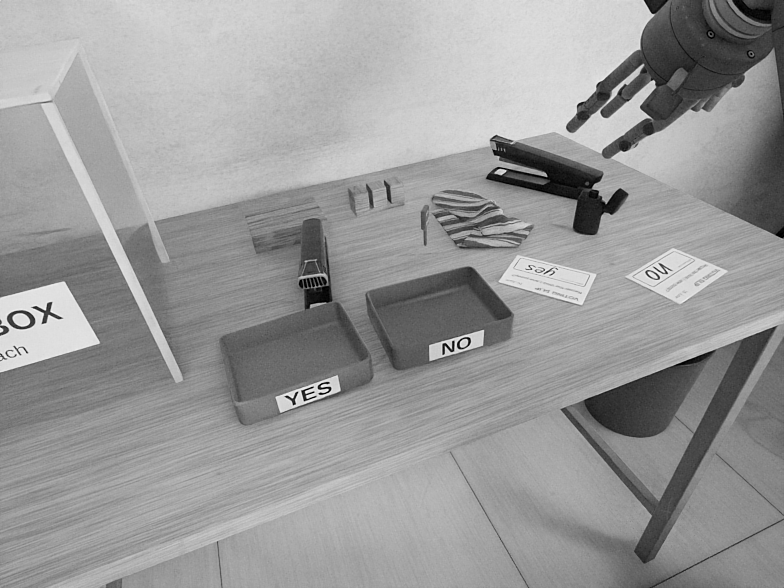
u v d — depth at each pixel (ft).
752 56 1.415
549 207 2.421
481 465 4.019
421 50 2.690
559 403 1.500
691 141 3.827
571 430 4.222
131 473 1.378
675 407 3.881
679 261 1.975
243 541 3.664
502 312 1.709
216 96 2.455
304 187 2.892
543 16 2.830
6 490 1.364
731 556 3.327
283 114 2.618
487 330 1.622
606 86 1.770
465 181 2.730
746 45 1.421
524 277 1.967
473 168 2.862
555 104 3.192
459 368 1.604
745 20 1.341
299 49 2.470
